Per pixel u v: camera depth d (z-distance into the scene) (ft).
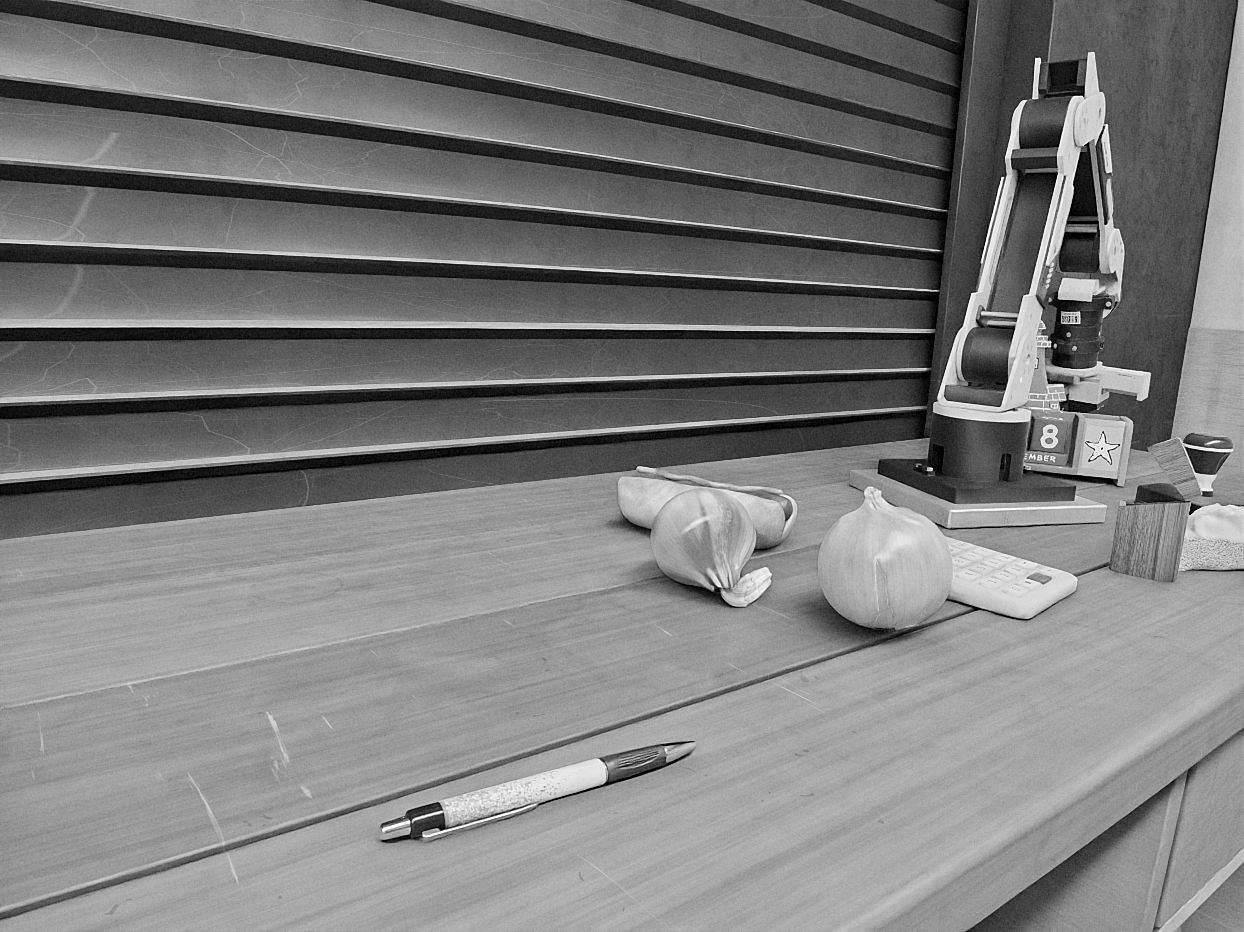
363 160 2.882
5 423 2.426
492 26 3.044
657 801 1.169
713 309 3.932
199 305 2.675
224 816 1.089
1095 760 1.315
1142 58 5.083
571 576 2.066
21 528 2.494
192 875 0.976
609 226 3.489
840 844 1.091
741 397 4.137
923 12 4.394
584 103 3.304
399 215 2.993
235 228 2.690
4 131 2.293
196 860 1.011
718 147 3.762
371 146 2.889
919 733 1.382
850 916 0.963
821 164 4.157
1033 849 1.178
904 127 4.462
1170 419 6.266
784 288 4.139
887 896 0.999
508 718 1.379
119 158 2.465
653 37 3.456
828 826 1.128
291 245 2.797
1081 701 1.515
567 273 3.397
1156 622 1.917
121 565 1.995
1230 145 5.849
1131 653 1.737
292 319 2.844
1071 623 1.892
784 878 1.022
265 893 0.954
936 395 4.878
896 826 1.133
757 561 2.248
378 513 2.544
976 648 1.735
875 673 1.601
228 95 2.601
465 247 3.158
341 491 3.057
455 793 1.166
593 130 3.377
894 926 0.987
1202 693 1.561
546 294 3.406
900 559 1.661
